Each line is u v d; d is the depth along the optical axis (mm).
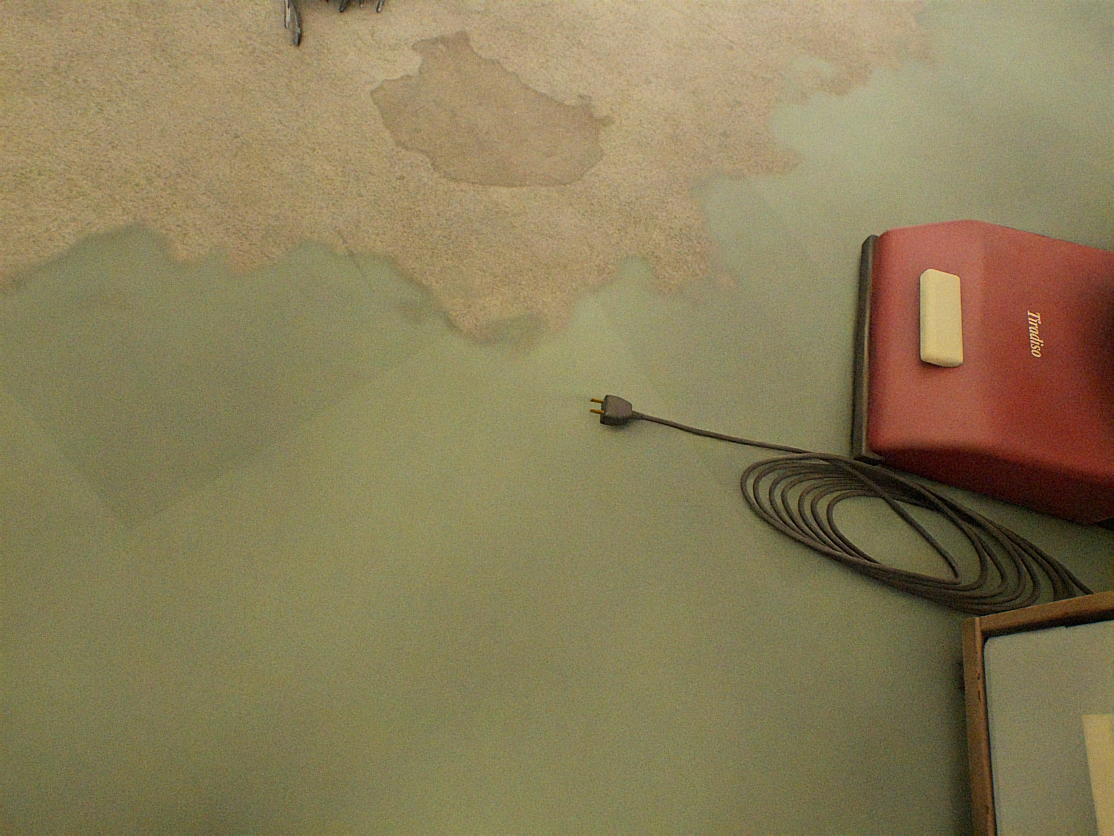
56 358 635
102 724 527
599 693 602
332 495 629
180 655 553
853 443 756
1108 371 746
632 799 573
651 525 680
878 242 861
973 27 1165
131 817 508
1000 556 747
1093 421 714
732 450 738
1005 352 739
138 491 599
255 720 544
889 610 694
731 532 695
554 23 978
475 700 579
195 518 598
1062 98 1124
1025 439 692
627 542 667
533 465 682
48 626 546
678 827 572
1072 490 711
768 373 793
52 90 756
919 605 703
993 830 566
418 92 870
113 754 521
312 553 603
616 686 607
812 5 1114
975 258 795
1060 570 743
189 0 850
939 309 753
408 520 632
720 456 731
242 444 633
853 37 1099
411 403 684
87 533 578
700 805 582
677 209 877
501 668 594
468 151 846
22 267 666
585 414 720
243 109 800
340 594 593
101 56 788
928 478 756
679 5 1051
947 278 775
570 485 681
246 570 588
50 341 640
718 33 1042
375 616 591
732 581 672
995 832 565
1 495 579
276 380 666
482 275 771
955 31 1152
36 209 694
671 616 644
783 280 860
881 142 1008
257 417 647
